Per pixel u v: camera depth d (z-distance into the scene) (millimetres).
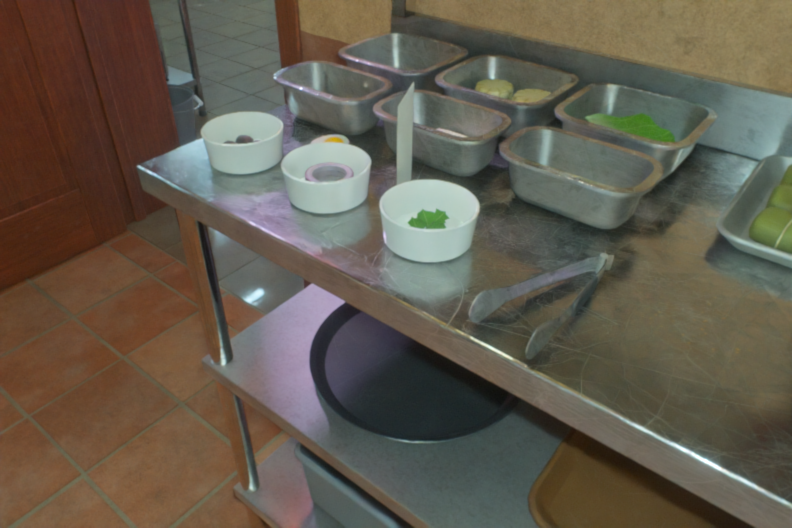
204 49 4085
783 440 465
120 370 1771
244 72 3736
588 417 504
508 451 885
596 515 803
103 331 1903
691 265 641
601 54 904
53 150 2009
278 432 1600
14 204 1980
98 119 2134
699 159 833
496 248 665
